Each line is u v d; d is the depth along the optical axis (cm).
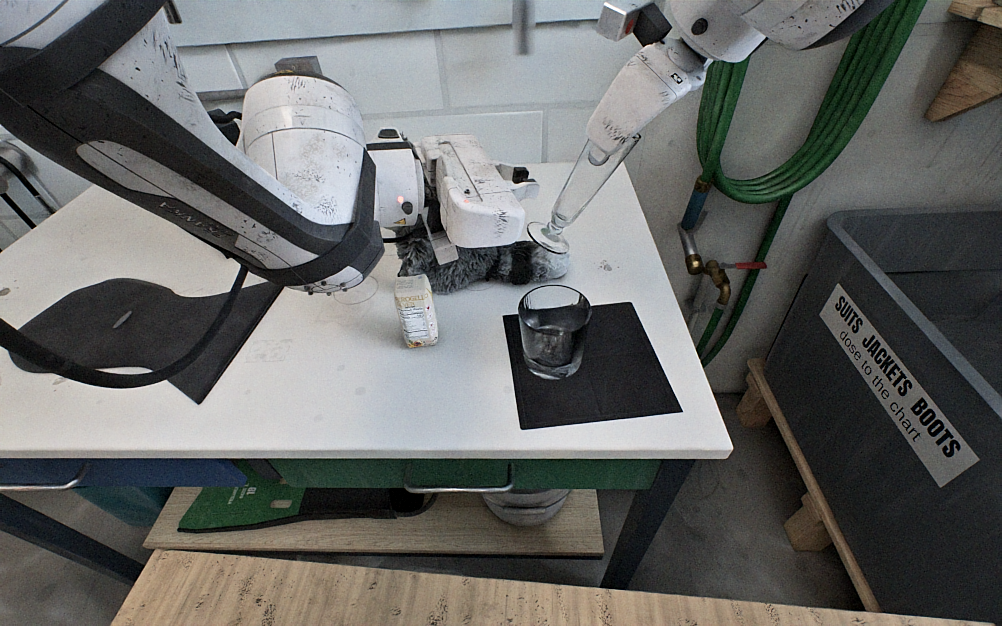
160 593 50.2
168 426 54.6
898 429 83.2
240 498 117.2
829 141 84.0
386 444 50.9
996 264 107.6
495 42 82.5
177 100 20.4
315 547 107.8
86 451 53.4
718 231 109.7
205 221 25.7
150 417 55.8
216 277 75.8
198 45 84.6
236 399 56.9
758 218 106.7
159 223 90.2
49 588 125.7
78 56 16.7
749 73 84.5
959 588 72.5
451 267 66.1
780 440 143.2
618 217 81.0
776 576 116.3
